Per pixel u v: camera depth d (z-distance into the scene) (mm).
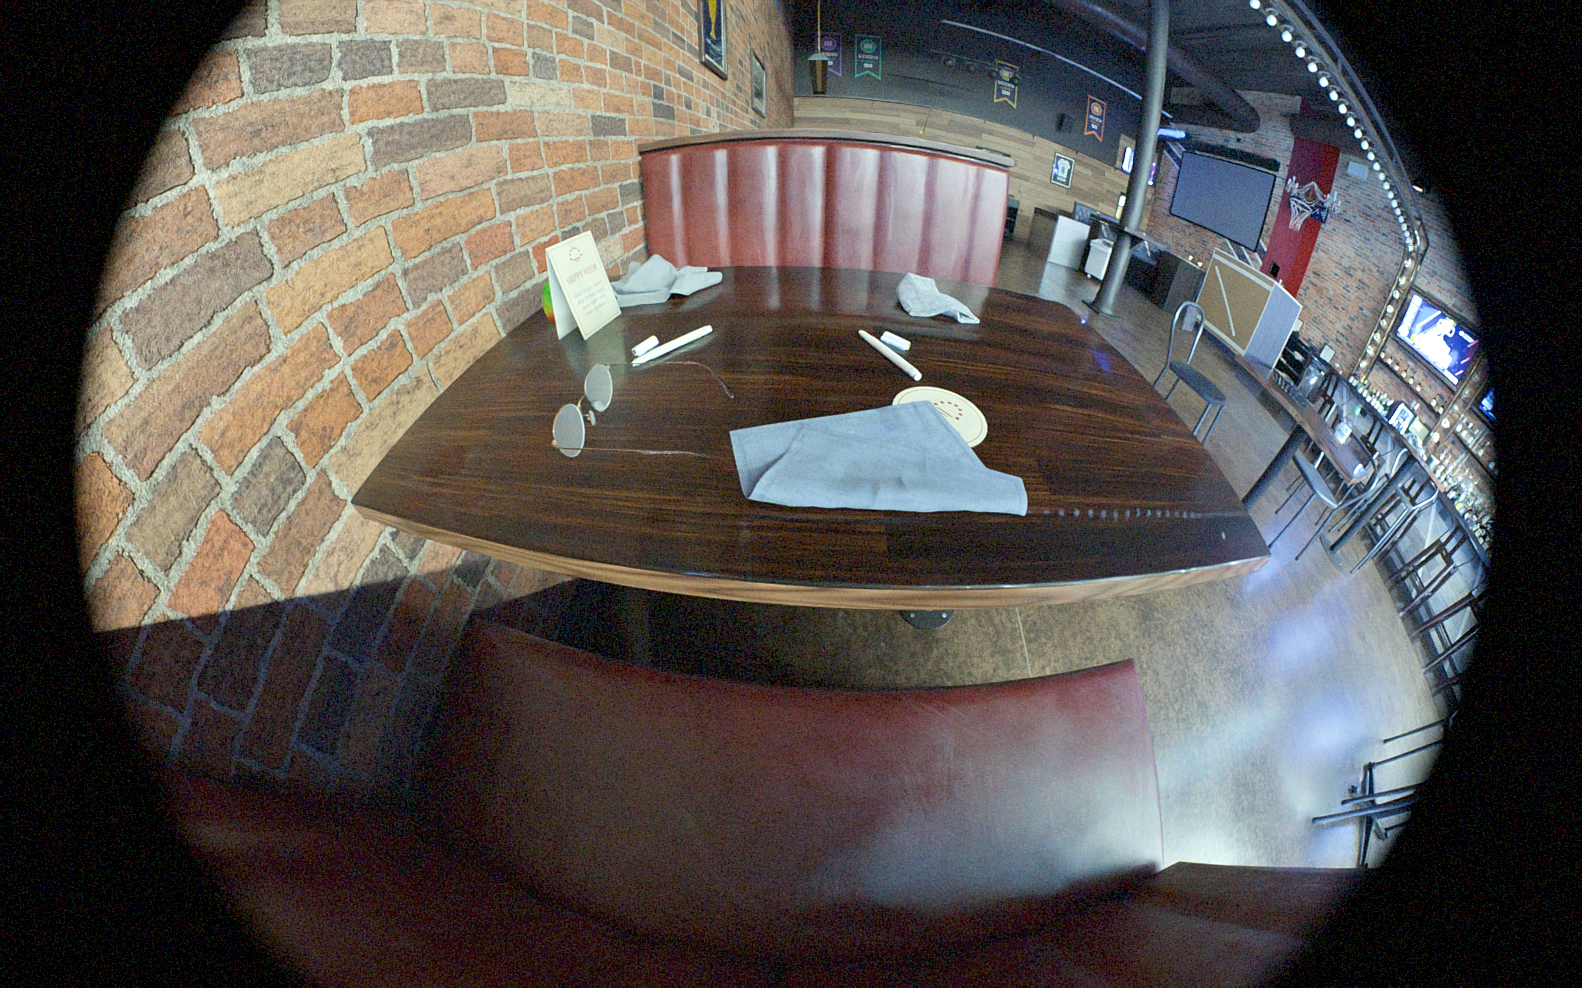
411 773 275
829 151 852
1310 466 734
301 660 161
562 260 436
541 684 427
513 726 375
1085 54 3023
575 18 373
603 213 809
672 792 346
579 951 126
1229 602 799
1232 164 2141
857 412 358
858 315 534
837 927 220
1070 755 334
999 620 940
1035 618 930
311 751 125
